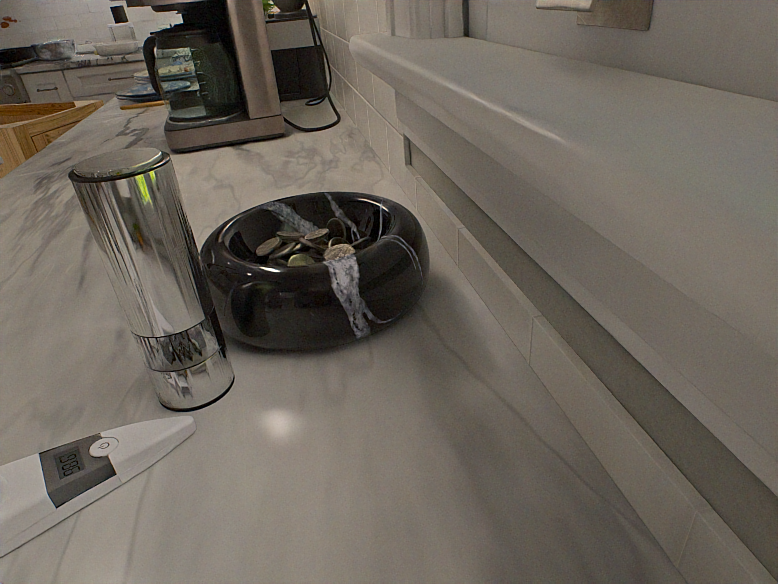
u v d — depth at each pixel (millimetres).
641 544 247
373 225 472
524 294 368
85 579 256
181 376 338
